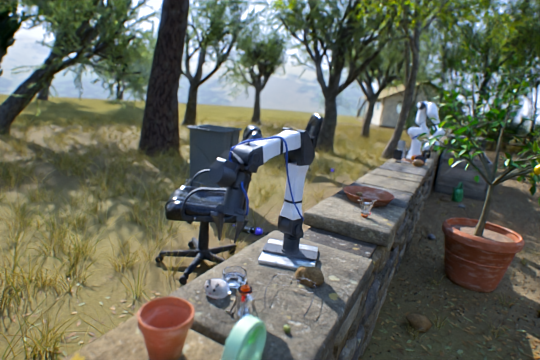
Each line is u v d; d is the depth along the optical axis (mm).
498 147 2669
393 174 3136
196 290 1005
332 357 1073
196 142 4050
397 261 2601
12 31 11539
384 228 1688
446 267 2789
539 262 3304
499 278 2587
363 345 1785
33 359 1596
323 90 8827
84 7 7000
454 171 5684
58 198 3649
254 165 964
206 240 2573
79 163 5145
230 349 618
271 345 811
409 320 2089
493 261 2497
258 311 935
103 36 6887
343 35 8276
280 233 1495
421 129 4265
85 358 720
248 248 1316
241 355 623
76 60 7109
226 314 908
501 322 2254
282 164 6404
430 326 2076
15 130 7839
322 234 1735
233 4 11642
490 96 11865
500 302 2505
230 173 928
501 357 1921
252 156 960
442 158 5742
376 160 8493
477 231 2685
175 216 2272
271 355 779
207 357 755
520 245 2467
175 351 719
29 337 1656
